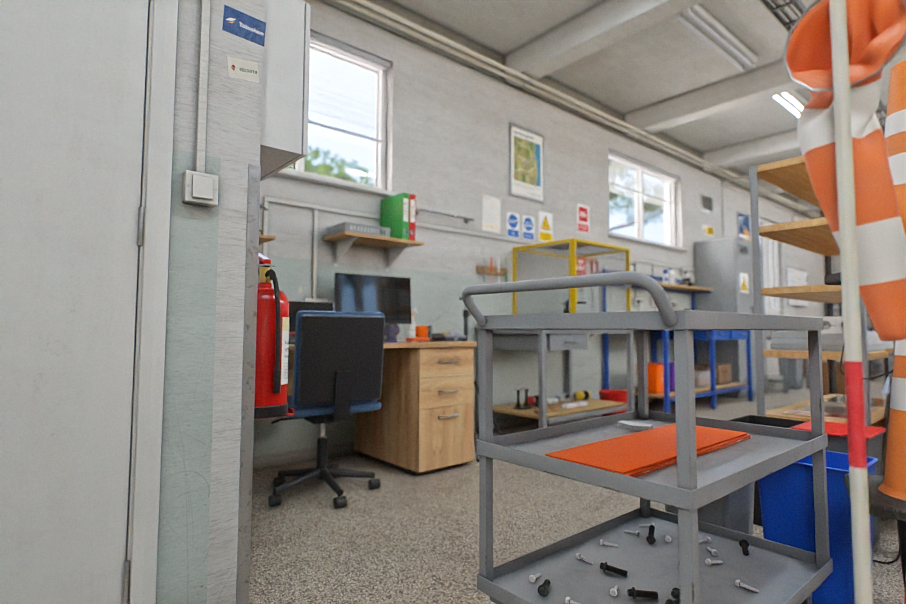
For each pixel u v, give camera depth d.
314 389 2.348
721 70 4.812
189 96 1.300
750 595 1.282
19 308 1.072
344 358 2.418
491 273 4.280
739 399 6.175
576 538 1.591
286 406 1.577
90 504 1.134
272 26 1.478
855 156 0.789
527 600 1.197
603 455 1.249
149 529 1.190
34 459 1.076
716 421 1.671
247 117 1.391
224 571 1.303
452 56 4.160
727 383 6.044
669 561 1.469
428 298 3.909
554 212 4.933
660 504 2.445
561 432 1.567
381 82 3.812
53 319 1.107
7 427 1.051
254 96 1.406
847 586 1.476
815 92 0.884
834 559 1.498
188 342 1.273
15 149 1.079
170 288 1.253
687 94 5.256
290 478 2.850
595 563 1.455
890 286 0.790
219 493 1.304
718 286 6.498
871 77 0.783
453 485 2.732
